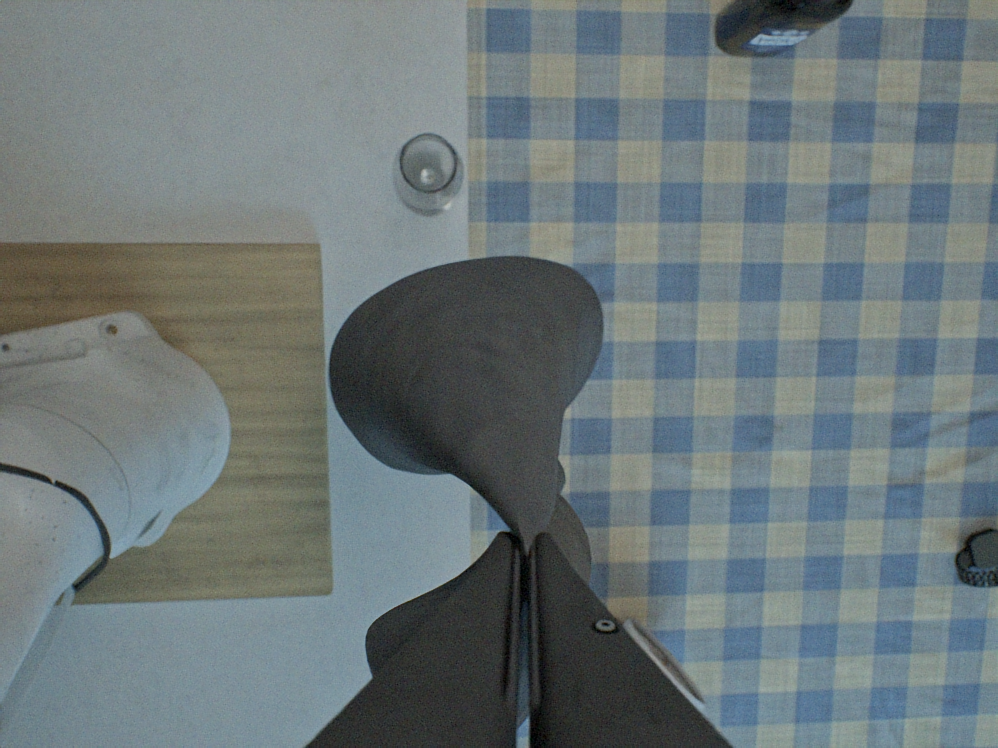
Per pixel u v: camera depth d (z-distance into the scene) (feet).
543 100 1.927
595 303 1.380
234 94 1.871
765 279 2.044
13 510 1.159
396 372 0.765
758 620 2.196
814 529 2.166
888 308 2.084
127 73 1.844
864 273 2.063
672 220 1.999
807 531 2.166
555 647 0.326
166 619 2.060
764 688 2.231
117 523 1.401
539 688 0.303
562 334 0.983
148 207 1.895
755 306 2.053
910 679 2.265
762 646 2.209
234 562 1.994
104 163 1.871
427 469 0.958
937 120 2.015
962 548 2.212
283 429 1.951
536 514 0.473
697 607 2.174
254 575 2.004
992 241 2.078
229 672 2.097
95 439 1.369
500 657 0.322
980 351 2.124
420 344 0.764
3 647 1.045
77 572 1.284
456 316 0.818
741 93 1.964
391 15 1.872
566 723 0.271
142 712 2.094
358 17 1.866
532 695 0.297
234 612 2.072
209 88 1.864
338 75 1.883
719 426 2.097
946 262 2.077
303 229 1.933
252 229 1.923
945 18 1.976
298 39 1.863
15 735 2.075
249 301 1.895
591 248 1.993
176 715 2.103
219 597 2.005
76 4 1.812
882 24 1.966
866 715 2.271
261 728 2.129
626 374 2.053
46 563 1.157
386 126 1.911
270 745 2.139
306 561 2.009
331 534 2.049
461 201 1.953
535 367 0.746
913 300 2.086
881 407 2.126
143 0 1.823
